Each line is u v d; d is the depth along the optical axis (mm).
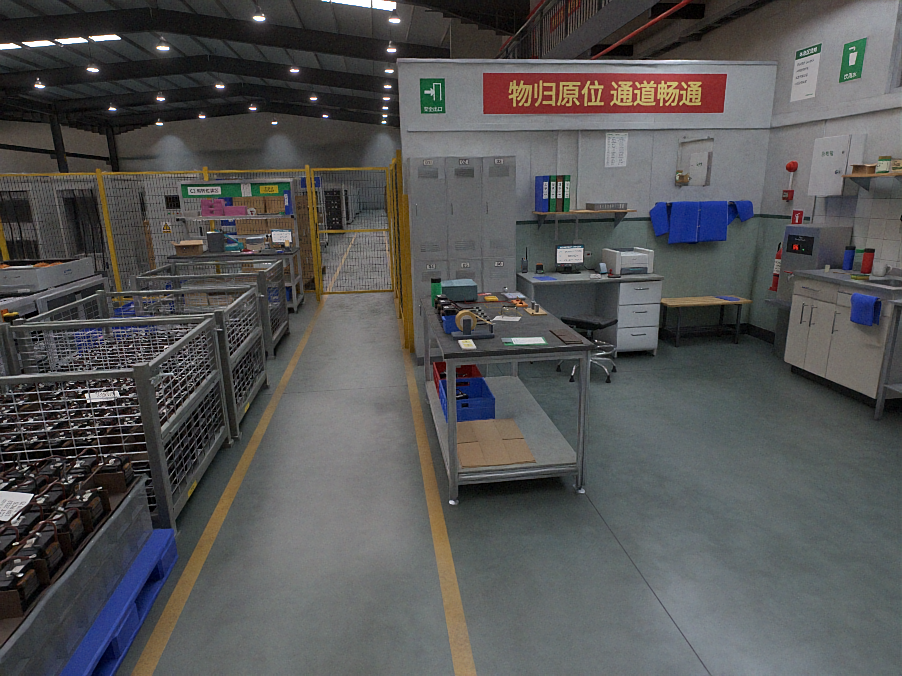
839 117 4617
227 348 3496
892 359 3777
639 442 3483
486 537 2566
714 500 2826
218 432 3382
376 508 2820
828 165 4567
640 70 5135
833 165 4517
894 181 4158
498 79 4990
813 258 4594
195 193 7570
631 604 2135
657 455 3310
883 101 4194
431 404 3771
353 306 7818
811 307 4307
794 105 5101
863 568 2306
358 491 2984
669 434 3585
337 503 2873
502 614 2099
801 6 4956
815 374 4454
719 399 4150
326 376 4863
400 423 3846
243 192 7646
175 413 2697
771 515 2688
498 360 2673
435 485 3026
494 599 2177
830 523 2615
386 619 2087
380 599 2190
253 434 3719
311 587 2265
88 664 1727
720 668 1845
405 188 5121
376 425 3821
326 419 3941
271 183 7665
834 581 2235
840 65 4576
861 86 4394
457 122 5038
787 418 3790
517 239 5373
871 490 2886
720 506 2772
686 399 4164
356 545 2528
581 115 5165
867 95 4345
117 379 3298
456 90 4970
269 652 1948
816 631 1988
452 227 4829
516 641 1973
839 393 4217
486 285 4995
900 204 4120
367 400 4283
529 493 2928
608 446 3438
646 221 5497
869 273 4275
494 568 2355
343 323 6817
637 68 5127
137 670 1885
